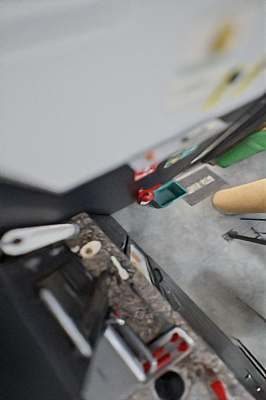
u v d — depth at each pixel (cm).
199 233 139.8
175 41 11.0
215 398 40.0
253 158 165.9
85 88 10.7
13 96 8.9
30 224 36.8
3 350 21.7
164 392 41.5
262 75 24.6
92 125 14.7
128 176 43.0
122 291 47.3
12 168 14.4
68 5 6.7
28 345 21.9
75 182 25.3
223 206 135.9
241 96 28.5
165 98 16.7
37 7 6.3
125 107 14.7
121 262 49.9
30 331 22.4
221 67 16.8
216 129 31.0
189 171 159.5
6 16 6.1
